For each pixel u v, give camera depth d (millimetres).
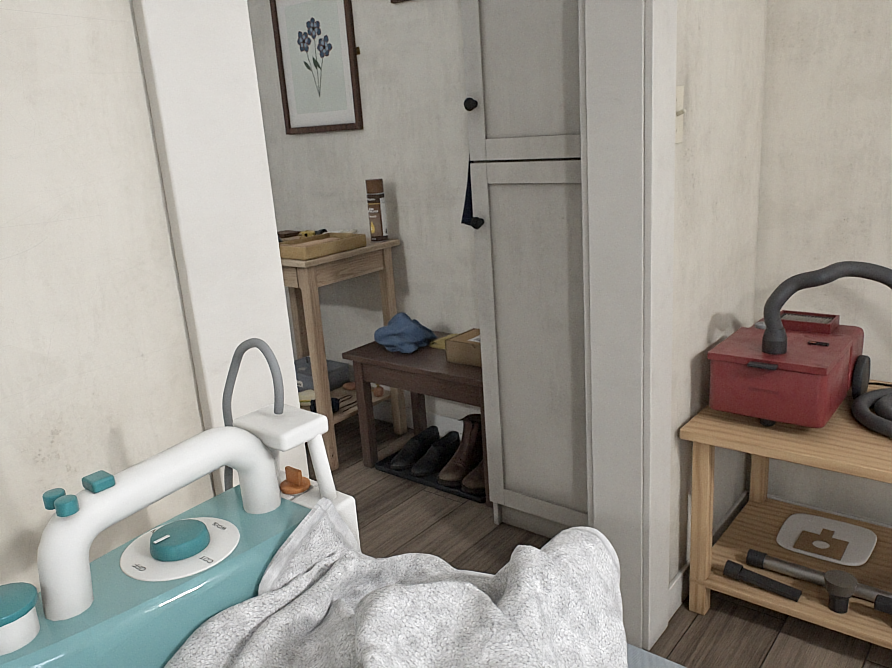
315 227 3194
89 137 625
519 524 2298
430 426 2905
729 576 1810
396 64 2690
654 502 1652
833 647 1708
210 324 717
